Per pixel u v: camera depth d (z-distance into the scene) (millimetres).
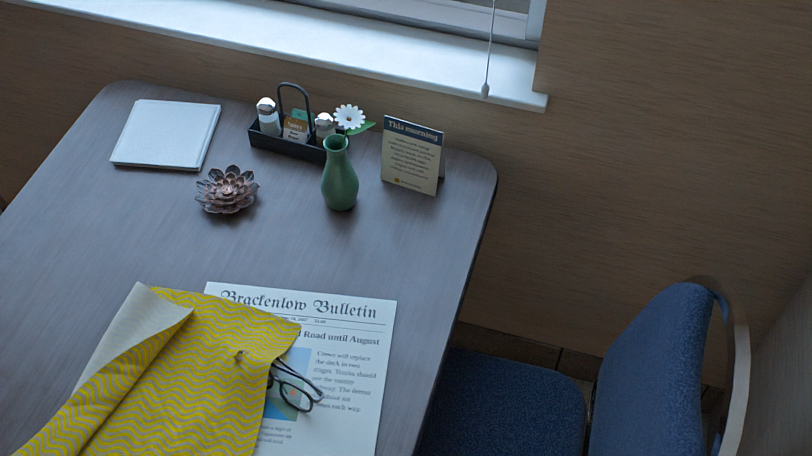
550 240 1583
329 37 1387
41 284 1209
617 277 1610
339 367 1117
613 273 1604
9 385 1105
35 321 1169
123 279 1215
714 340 1676
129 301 1162
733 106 1212
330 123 1306
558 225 1541
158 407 1080
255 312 1171
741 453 1586
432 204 1309
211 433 1055
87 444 1051
